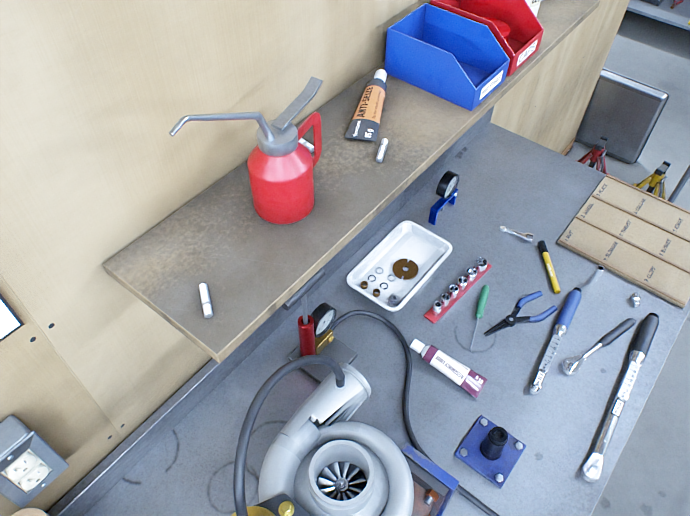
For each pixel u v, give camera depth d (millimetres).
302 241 713
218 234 718
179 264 685
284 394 1032
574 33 1887
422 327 1130
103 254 684
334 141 840
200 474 938
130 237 706
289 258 695
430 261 1236
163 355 891
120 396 853
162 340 869
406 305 1164
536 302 1175
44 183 572
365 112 853
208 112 708
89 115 575
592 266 1240
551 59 1820
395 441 981
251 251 701
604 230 1292
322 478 671
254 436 981
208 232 719
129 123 619
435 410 1018
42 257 614
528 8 975
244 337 636
